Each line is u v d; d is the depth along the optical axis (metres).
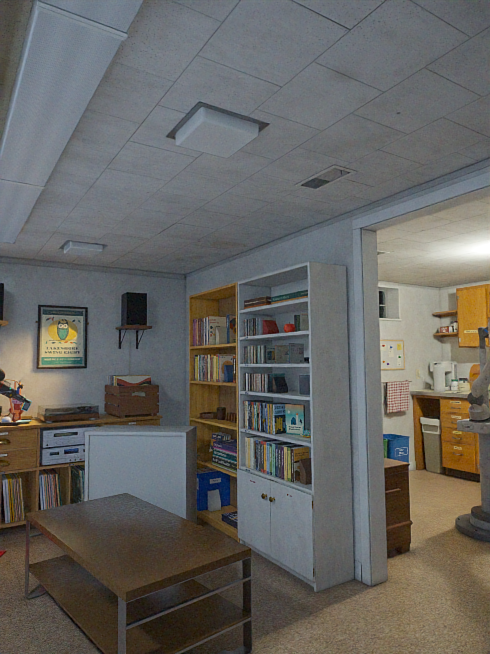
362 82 1.539
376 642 2.113
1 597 2.556
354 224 2.829
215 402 4.118
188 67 1.450
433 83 1.547
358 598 2.506
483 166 2.157
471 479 4.929
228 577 2.766
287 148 2.007
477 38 1.332
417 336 5.635
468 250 3.911
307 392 2.819
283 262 3.446
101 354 4.367
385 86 1.560
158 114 1.721
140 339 4.475
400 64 1.445
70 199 2.604
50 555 3.110
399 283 5.497
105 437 3.472
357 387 2.766
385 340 5.308
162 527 2.349
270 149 2.015
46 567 2.551
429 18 1.252
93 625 1.981
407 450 4.927
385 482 3.034
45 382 4.093
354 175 2.307
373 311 2.797
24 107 1.538
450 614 2.339
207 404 4.075
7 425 3.543
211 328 3.800
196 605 2.136
